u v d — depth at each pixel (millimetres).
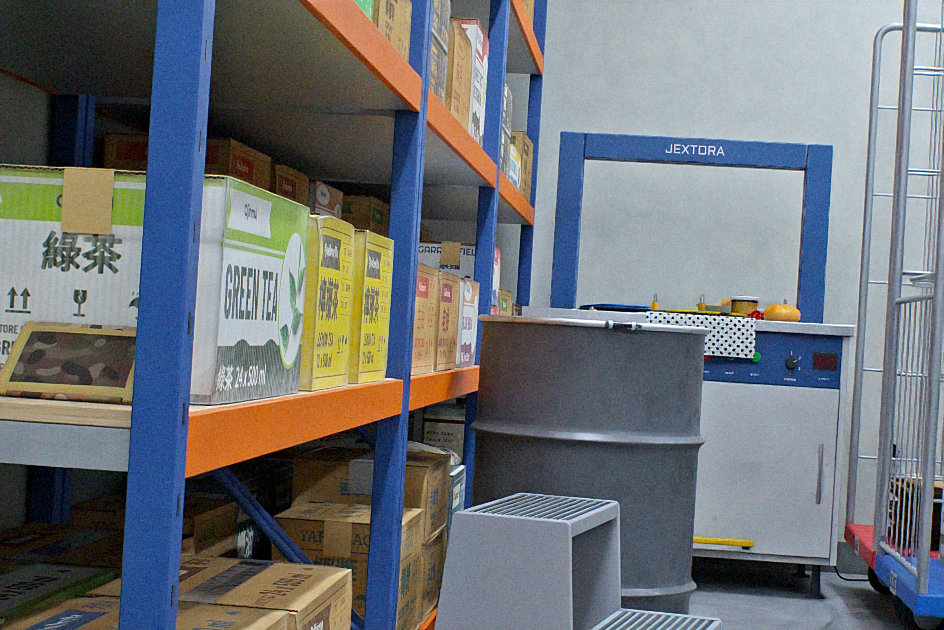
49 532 2714
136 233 1648
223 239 1639
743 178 5672
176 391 1455
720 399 4999
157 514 1455
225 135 3379
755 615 4631
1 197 1661
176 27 1460
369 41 2290
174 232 1457
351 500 3396
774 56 5669
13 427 1510
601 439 3381
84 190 1651
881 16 5637
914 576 3885
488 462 3508
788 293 5652
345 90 2613
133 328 1637
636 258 5703
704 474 5000
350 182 4342
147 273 1459
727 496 4993
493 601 2928
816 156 5221
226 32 2139
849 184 5639
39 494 2864
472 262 4407
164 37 1461
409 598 3169
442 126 3114
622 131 5714
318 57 2299
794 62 5662
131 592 1456
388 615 2805
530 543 2914
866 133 5636
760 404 4988
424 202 4887
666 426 3440
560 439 3388
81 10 2041
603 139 5285
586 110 5726
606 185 5716
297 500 3409
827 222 5215
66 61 2479
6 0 2002
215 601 2166
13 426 1510
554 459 3403
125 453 1500
